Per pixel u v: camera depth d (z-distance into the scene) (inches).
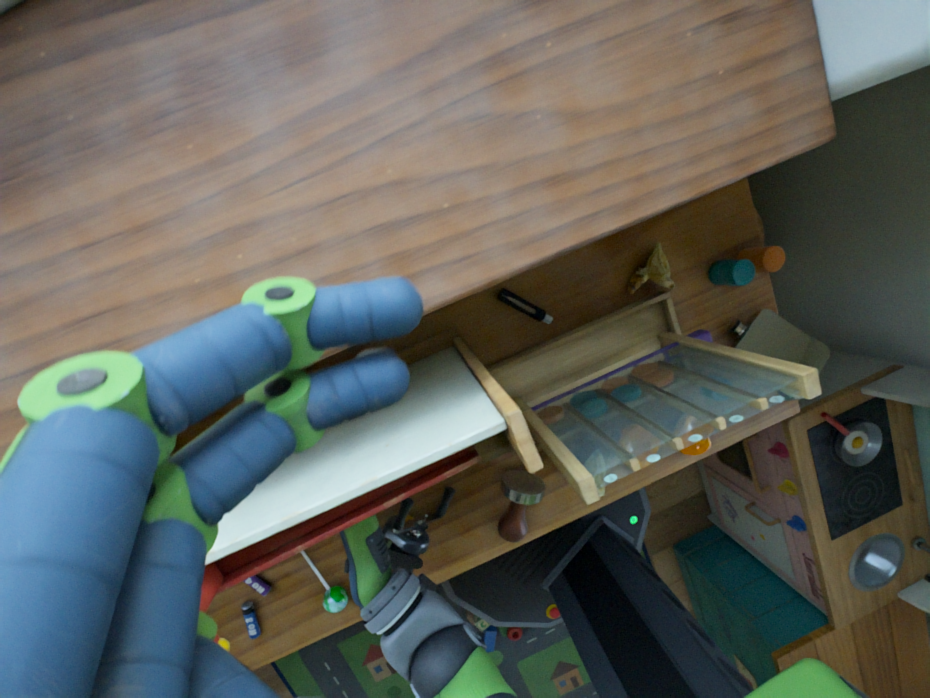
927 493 43.27
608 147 11.57
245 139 10.22
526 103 11.04
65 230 10.00
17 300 10.11
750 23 11.53
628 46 11.16
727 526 59.85
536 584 50.12
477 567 48.48
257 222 10.60
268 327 3.52
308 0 9.89
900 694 50.24
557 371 24.03
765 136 12.19
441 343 22.49
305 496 11.98
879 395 38.45
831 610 44.58
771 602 52.04
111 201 10.03
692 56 11.46
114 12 9.36
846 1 11.07
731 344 25.67
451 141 10.94
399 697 62.34
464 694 15.48
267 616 24.37
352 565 17.98
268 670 58.49
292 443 3.92
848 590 44.37
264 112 10.17
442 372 18.43
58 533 2.06
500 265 11.72
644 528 51.03
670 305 23.73
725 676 30.58
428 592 18.53
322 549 24.12
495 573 48.99
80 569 2.06
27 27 9.14
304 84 10.19
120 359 2.97
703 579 59.40
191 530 3.13
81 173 9.83
